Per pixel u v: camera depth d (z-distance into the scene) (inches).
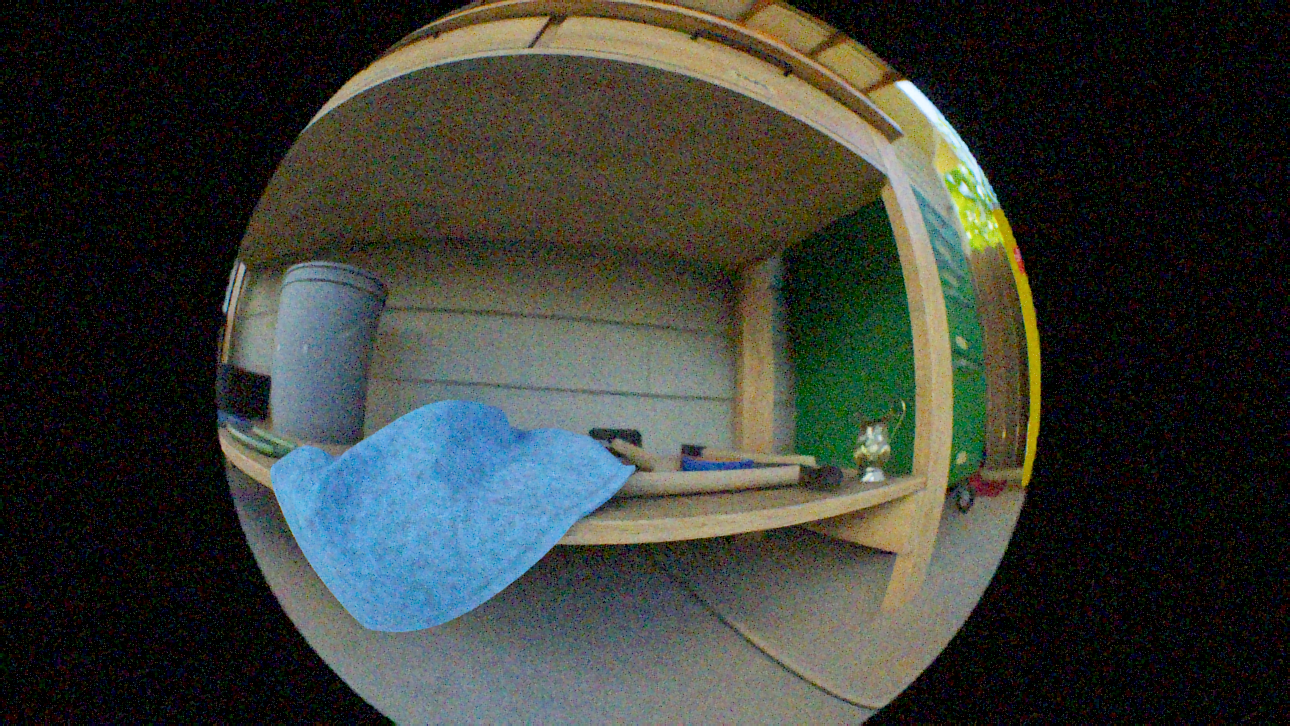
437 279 32.77
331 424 18.41
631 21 12.73
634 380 36.96
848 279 31.65
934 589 14.54
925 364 16.14
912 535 14.48
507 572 9.55
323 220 21.87
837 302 33.43
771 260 42.80
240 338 23.03
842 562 26.25
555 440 17.04
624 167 21.99
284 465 8.17
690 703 10.89
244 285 22.85
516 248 35.15
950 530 24.91
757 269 37.68
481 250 34.33
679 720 9.57
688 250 34.69
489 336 33.94
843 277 32.34
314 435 17.13
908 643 9.75
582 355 36.00
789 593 22.12
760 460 23.33
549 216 28.79
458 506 9.65
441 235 30.57
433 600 8.63
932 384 15.56
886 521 16.32
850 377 31.61
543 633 17.19
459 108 14.34
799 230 29.29
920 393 16.47
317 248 28.33
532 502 10.99
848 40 32.09
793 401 41.63
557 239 33.22
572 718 9.56
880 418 16.16
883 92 55.80
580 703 10.83
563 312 35.63
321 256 28.89
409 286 31.89
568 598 22.46
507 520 9.80
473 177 22.02
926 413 15.89
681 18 12.17
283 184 11.92
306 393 16.74
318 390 17.47
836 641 13.84
